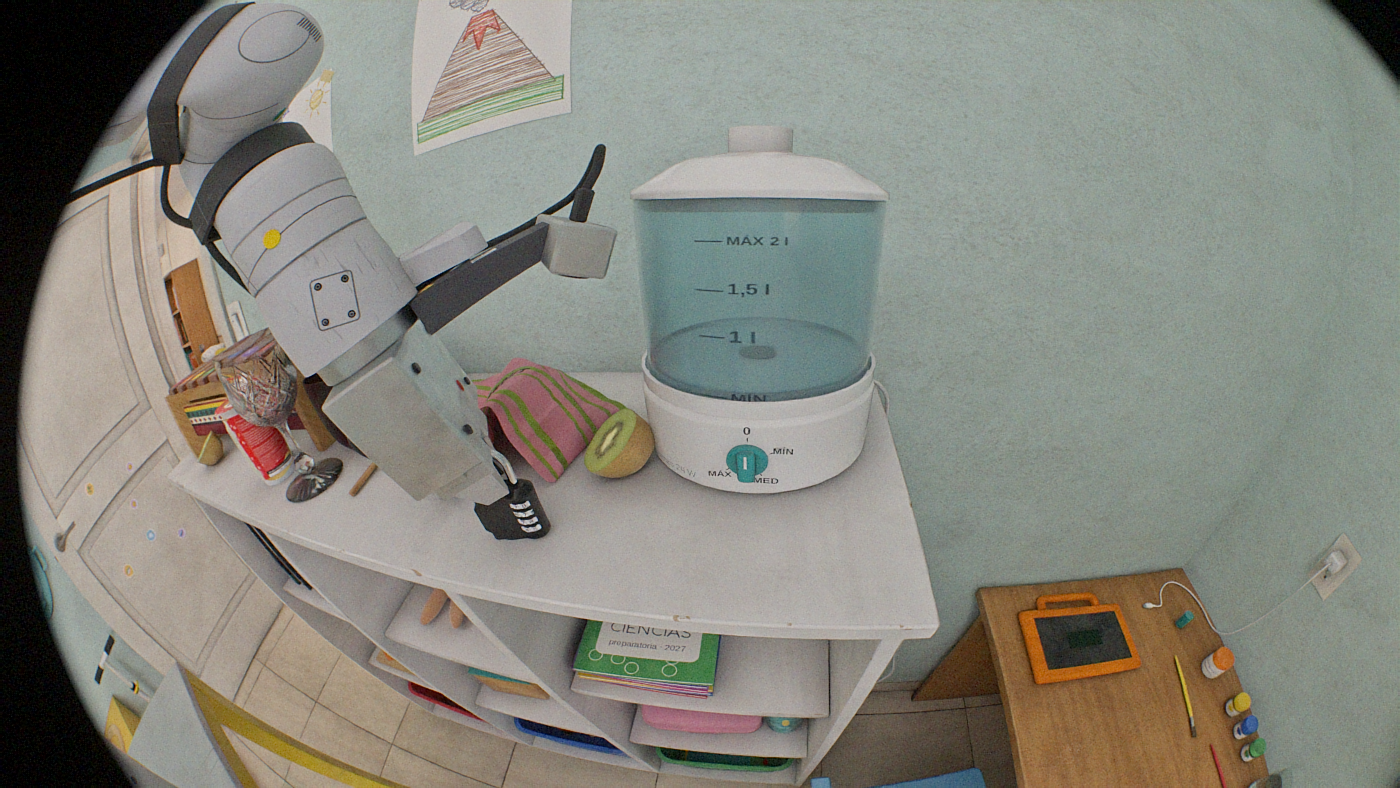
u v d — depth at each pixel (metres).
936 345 0.474
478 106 0.311
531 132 0.339
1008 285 0.422
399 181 0.357
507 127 0.332
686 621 0.233
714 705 0.473
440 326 0.179
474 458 0.192
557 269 0.168
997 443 0.552
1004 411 0.521
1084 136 0.304
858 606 0.241
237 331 0.463
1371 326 0.242
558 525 0.290
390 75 0.259
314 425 0.335
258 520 0.252
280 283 0.105
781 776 0.840
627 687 0.487
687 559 0.270
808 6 0.254
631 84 0.312
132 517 0.376
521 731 0.757
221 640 0.665
